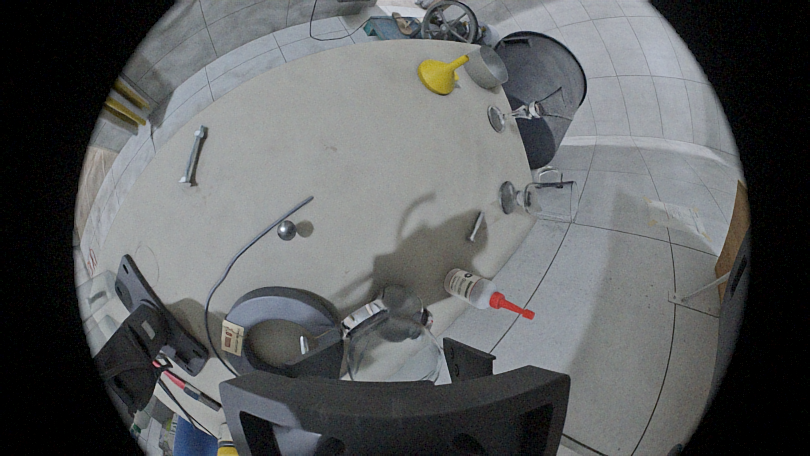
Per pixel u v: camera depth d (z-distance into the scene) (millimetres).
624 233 272
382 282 259
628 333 146
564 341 214
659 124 335
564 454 79
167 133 298
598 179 478
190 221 115
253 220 161
